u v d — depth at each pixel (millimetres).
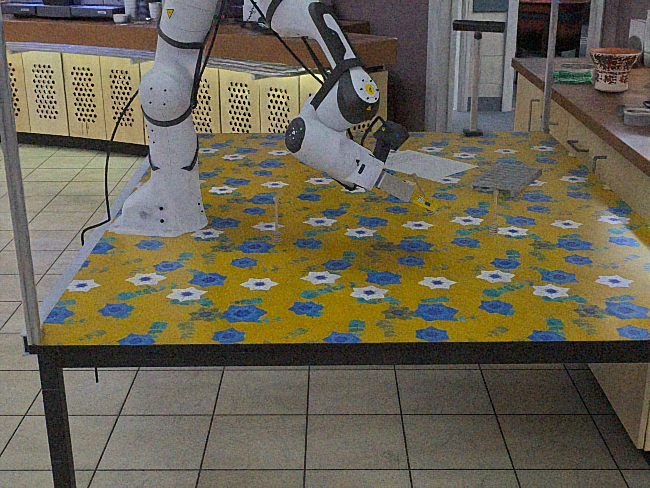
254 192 2387
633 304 1684
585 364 3134
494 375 3060
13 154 1414
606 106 2924
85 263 1896
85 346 1532
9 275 3942
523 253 1943
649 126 2639
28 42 5609
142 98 1920
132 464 2566
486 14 7028
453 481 2483
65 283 1799
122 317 1637
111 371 3097
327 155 1763
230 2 6174
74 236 4427
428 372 3082
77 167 5669
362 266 1874
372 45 4766
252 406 2871
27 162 5792
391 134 1837
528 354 1558
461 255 1933
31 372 3093
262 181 2488
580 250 1960
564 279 1802
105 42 5579
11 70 5997
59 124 6013
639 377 2423
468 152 2790
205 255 1939
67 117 5982
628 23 4281
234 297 1722
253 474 2518
